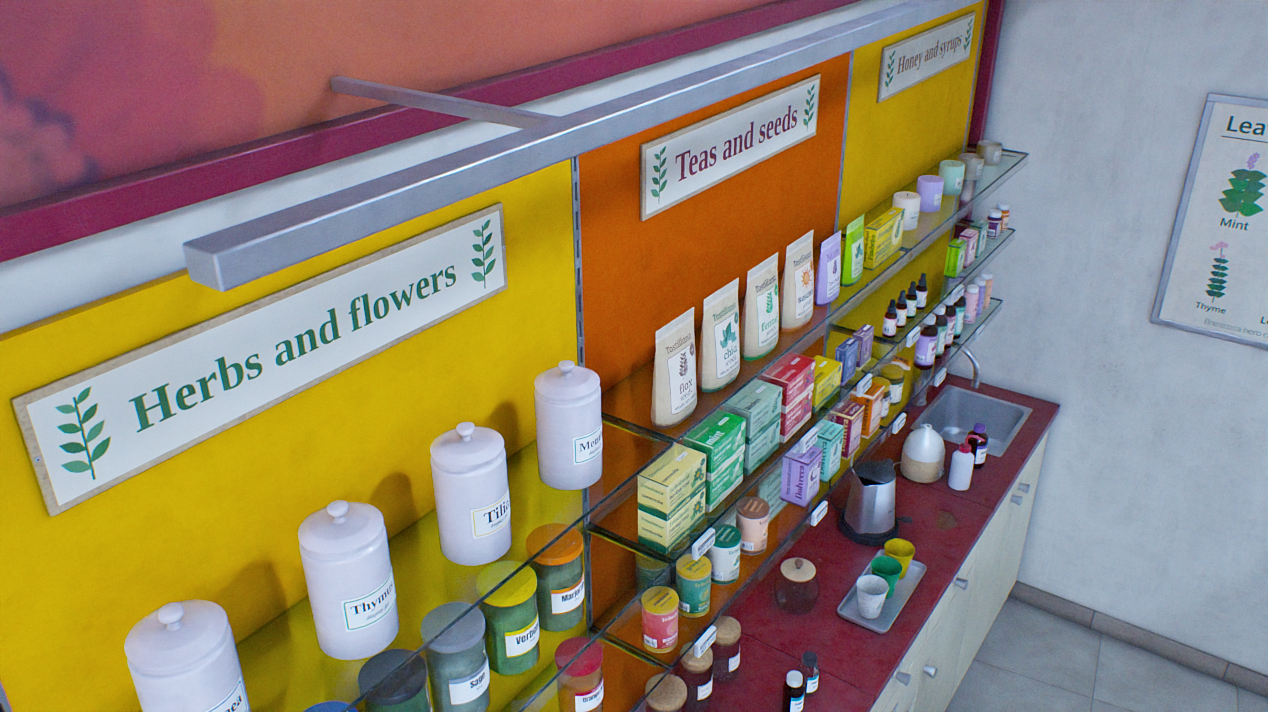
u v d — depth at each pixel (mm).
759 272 1908
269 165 1106
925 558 2778
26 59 903
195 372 1119
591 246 1698
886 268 2365
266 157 1100
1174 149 3022
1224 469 3294
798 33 2168
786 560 2602
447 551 1415
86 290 1025
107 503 1081
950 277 2962
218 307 1130
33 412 980
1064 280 3364
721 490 1966
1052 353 3485
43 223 924
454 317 1460
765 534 2220
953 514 2956
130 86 986
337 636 1233
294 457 1280
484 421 1582
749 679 2385
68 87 939
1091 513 3626
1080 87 3109
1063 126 3181
